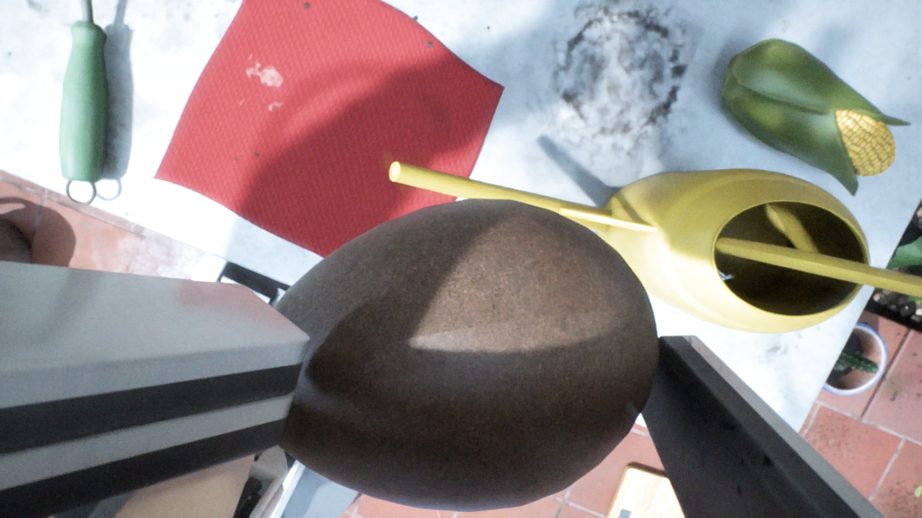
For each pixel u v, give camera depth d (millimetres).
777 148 385
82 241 1246
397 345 74
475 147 407
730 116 403
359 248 87
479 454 75
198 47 399
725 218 274
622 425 84
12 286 52
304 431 81
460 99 402
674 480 92
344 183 412
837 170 371
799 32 394
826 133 351
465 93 401
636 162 409
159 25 396
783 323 291
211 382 53
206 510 80
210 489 81
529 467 77
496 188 304
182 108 405
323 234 417
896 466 1314
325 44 397
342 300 80
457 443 74
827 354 429
